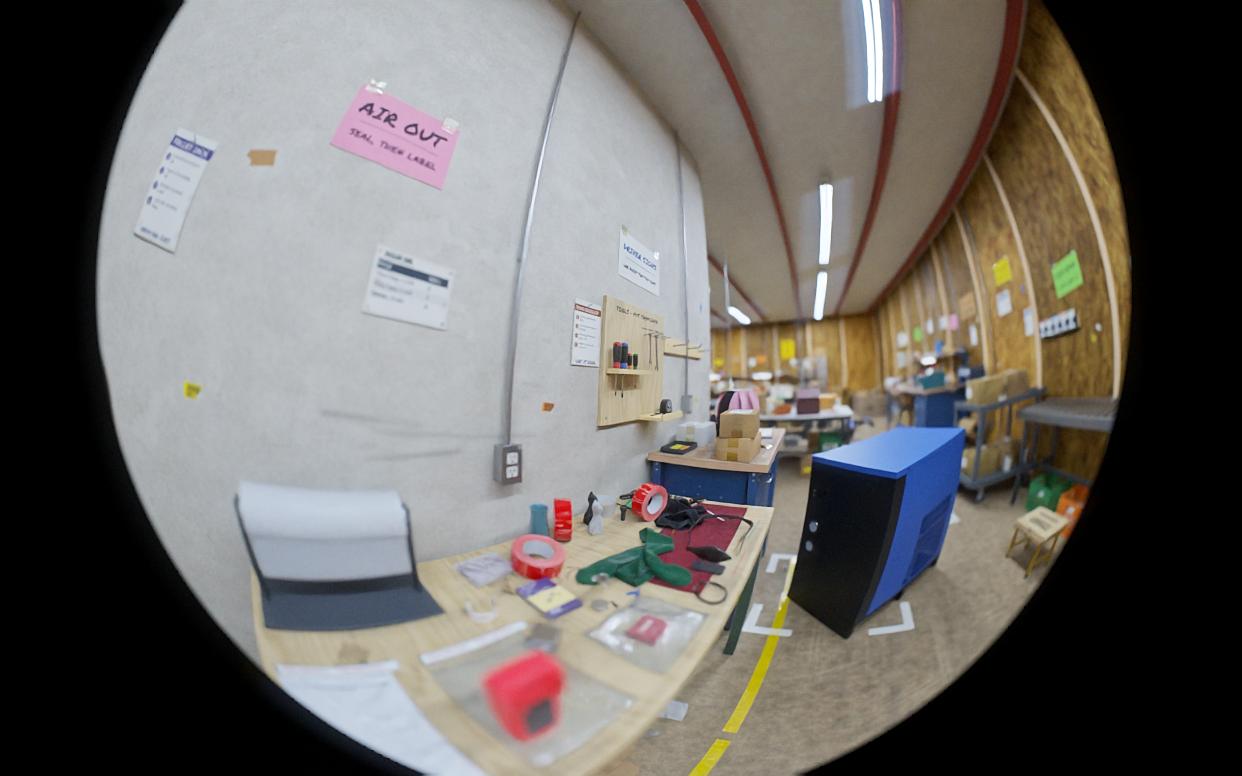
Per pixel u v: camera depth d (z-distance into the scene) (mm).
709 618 350
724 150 2425
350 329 474
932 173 1942
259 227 311
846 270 4867
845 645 407
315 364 398
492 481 684
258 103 256
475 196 770
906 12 711
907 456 788
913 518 633
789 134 2093
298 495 230
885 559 574
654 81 1798
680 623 346
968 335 2205
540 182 986
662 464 1276
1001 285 1434
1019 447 682
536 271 932
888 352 6302
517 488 741
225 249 244
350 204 486
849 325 8414
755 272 5348
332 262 452
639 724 106
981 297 1873
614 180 1383
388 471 474
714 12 1223
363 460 435
